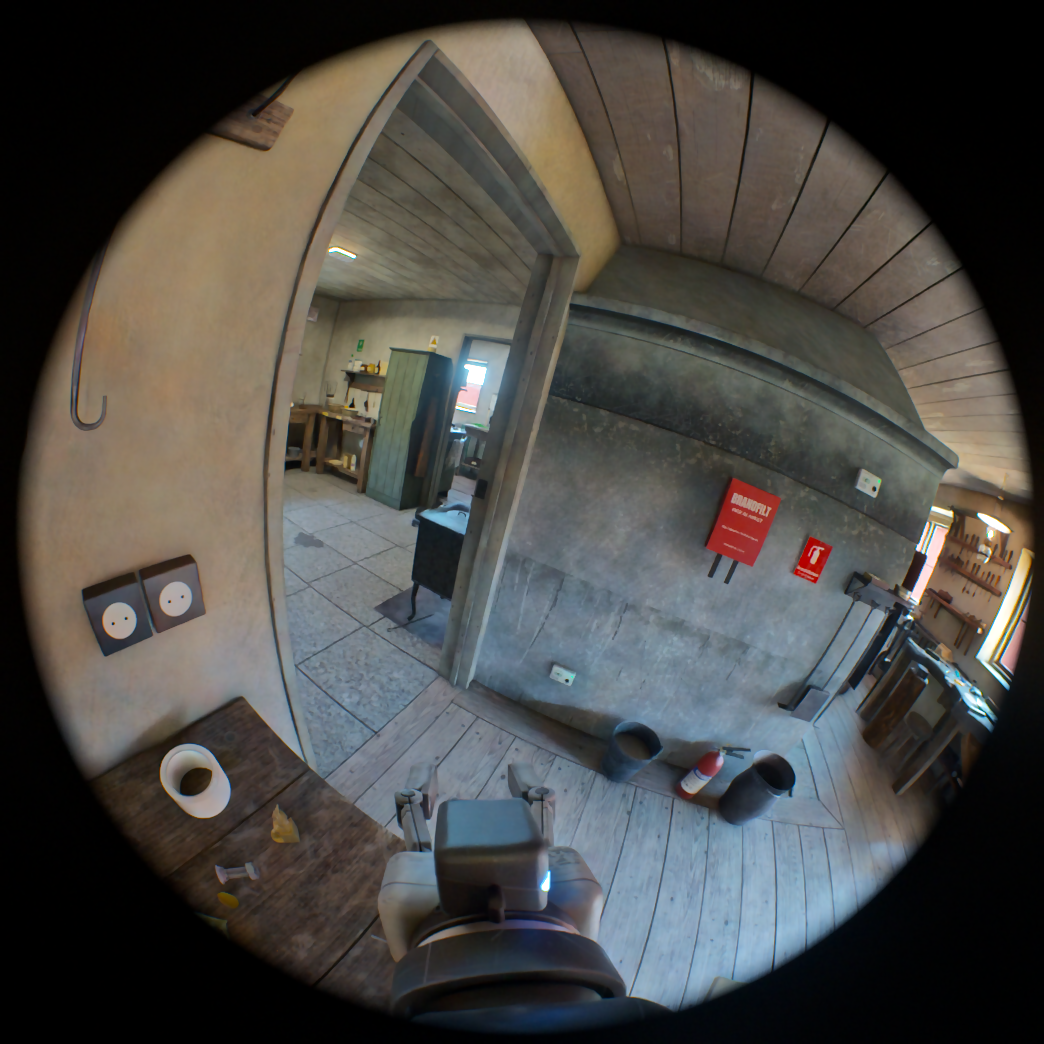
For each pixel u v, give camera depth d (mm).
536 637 1570
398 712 1427
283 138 170
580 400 1276
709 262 1289
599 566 1389
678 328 1034
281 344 354
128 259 114
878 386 905
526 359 1201
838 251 688
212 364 279
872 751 1449
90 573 184
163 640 297
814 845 854
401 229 1674
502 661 1677
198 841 185
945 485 2051
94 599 178
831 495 979
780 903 602
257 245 249
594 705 1538
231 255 227
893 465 837
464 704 1596
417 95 292
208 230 181
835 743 1585
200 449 306
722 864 872
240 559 412
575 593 1451
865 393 798
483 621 1557
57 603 135
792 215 665
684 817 1135
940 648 1568
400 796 110
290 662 547
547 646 1558
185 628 333
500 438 1322
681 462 1188
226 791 271
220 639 398
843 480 947
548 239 934
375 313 3789
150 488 252
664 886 801
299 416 3727
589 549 1390
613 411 1245
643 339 1127
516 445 1304
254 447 384
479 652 1718
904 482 824
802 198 553
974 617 1244
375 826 341
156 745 268
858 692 2227
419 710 1476
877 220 409
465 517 1994
